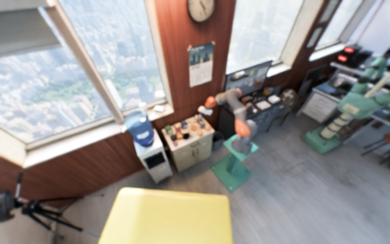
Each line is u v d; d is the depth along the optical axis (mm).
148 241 811
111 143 1811
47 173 1643
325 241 1722
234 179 2291
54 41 965
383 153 2498
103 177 2163
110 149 1867
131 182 2350
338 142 2506
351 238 1730
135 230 849
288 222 1871
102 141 1723
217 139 2798
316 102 2766
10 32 852
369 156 2471
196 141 1967
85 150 1689
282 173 2334
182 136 1919
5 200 1072
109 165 2055
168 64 1493
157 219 882
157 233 834
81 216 2036
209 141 2154
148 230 846
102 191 2270
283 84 3017
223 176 2334
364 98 1919
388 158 2257
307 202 2023
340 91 2538
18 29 859
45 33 922
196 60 1620
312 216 1905
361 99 1918
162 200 956
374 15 3005
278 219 1899
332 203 2000
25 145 1565
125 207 938
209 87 2007
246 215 1948
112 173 2204
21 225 1582
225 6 1389
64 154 1589
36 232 1705
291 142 2753
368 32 3202
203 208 911
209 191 2192
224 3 1366
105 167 2042
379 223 1819
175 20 1259
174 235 824
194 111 2188
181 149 1912
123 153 2035
